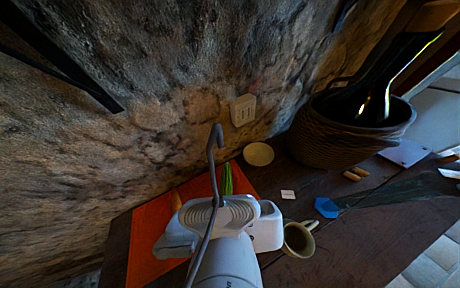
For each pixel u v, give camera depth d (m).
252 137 0.535
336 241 0.323
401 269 0.274
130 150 0.312
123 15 0.156
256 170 0.505
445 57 0.289
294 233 0.346
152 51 0.194
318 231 0.343
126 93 0.219
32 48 0.144
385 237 0.311
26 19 0.123
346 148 0.293
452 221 0.307
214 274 0.075
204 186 0.499
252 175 0.493
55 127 0.208
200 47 0.217
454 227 0.843
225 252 0.090
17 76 0.154
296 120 0.388
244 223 0.104
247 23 0.223
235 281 0.072
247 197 0.113
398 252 0.291
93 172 0.306
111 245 0.420
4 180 0.231
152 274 0.348
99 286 0.353
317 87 0.493
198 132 0.369
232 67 0.265
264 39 0.258
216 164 0.572
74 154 0.253
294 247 0.322
